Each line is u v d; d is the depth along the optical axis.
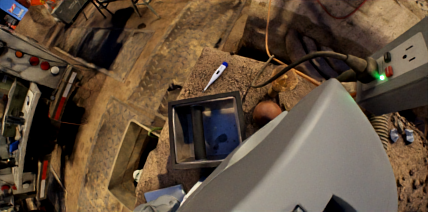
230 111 0.371
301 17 0.707
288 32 0.820
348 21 0.508
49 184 1.447
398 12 0.268
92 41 1.922
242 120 0.262
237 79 0.389
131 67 1.541
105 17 2.034
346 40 0.617
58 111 1.021
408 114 0.522
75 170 1.393
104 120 1.455
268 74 0.379
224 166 0.072
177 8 1.677
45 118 1.049
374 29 0.435
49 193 1.407
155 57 1.510
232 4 1.536
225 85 0.391
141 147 1.158
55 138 1.087
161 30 1.612
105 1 1.659
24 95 0.722
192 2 1.656
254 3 0.785
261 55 1.106
